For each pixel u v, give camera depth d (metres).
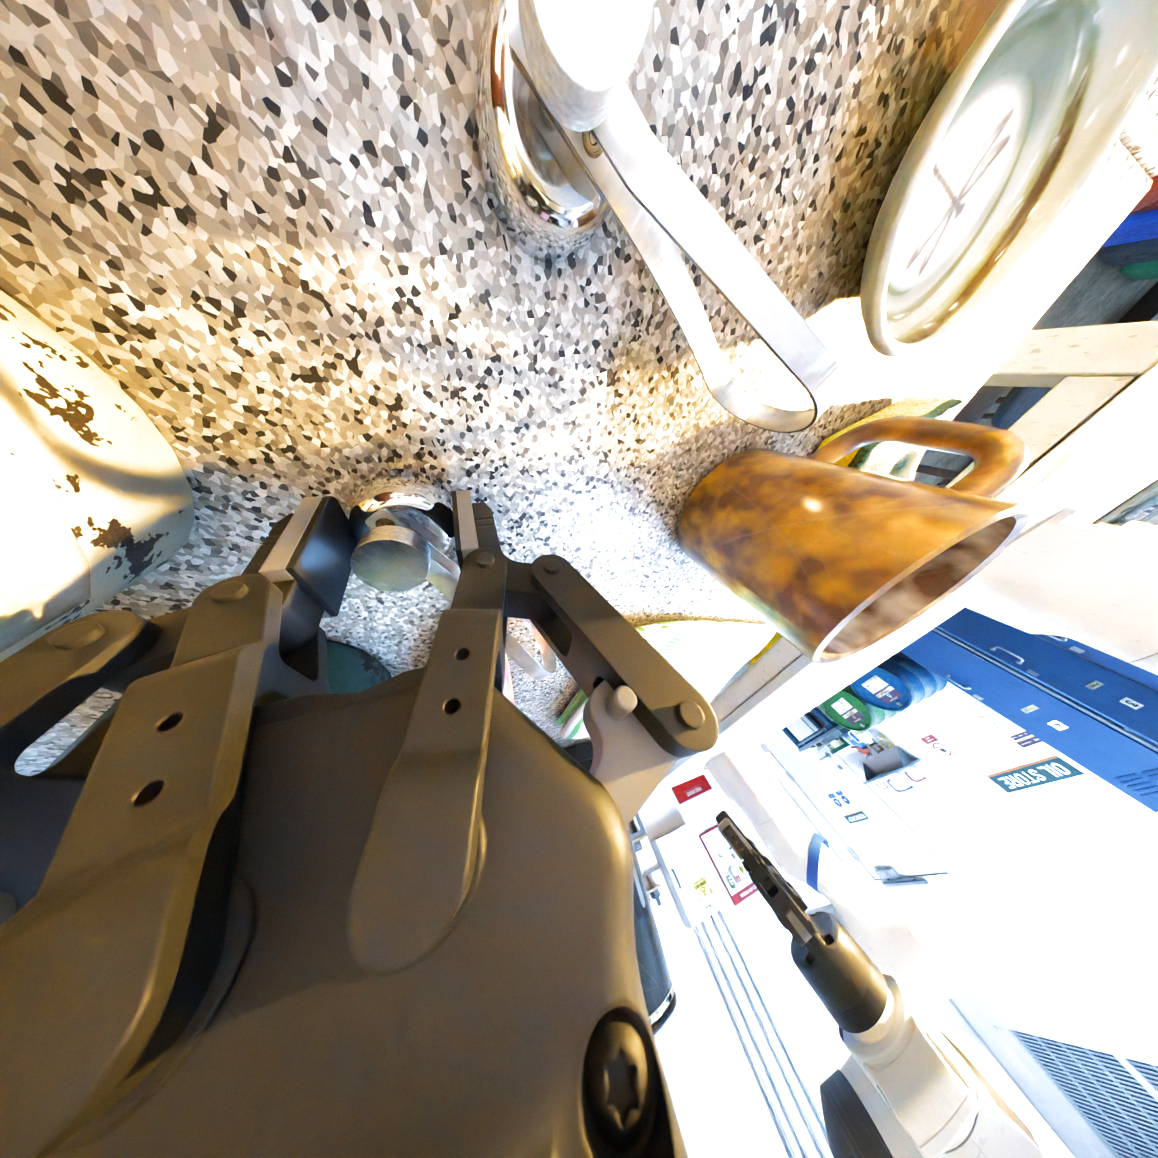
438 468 0.107
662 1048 2.282
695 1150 1.983
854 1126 0.275
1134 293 1.474
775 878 0.320
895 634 0.476
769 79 0.074
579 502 0.137
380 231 0.069
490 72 0.052
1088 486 0.308
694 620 0.257
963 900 2.422
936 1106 0.210
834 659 0.123
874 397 0.158
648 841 3.325
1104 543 0.308
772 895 0.329
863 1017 0.263
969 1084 0.234
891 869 2.841
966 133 0.088
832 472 0.110
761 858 0.375
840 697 2.596
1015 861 2.139
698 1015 2.416
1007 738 2.104
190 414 0.078
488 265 0.079
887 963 0.435
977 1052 0.396
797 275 0.106
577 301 0.090
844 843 3.251
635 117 0.054
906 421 0.118
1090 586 0.307
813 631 0.101
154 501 0.075
